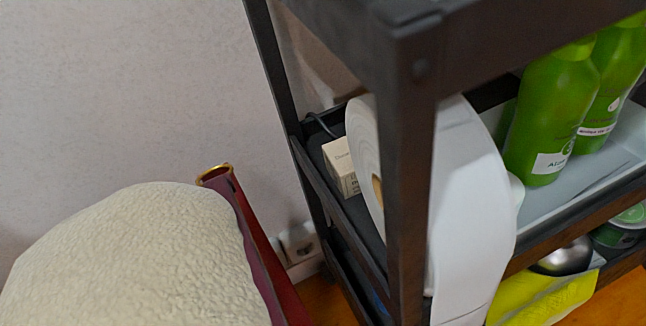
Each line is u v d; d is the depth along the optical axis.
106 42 0.412
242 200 0.514
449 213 0.263
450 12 0.141
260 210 0.691
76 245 0.318
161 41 0.436
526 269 0.676
